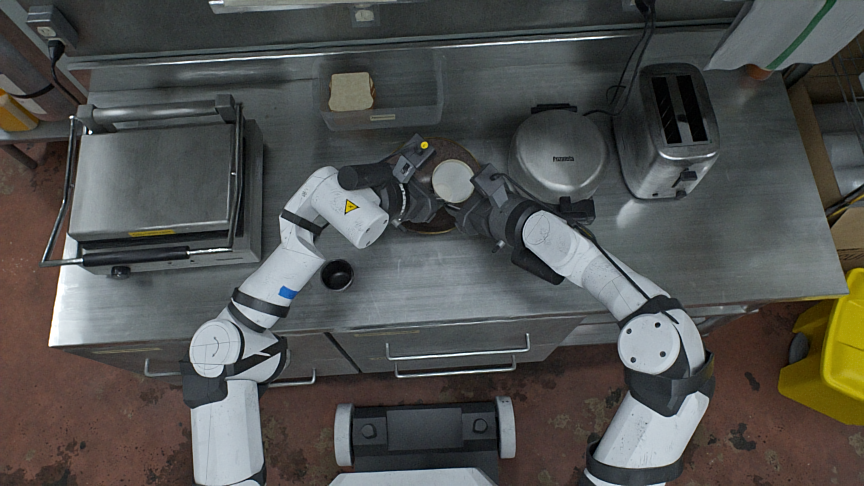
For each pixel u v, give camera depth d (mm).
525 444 2129
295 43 1519
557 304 1382
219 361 811
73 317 1383
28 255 2392
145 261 1197
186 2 1365
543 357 1954
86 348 1403
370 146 1529
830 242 1428
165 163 1315
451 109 1564
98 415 2177
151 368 1684
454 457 1956
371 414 1975
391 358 1550
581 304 1382
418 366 1961
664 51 1587
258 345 858
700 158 1301
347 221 858
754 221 1448
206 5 1378
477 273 1410
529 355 1898
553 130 1398
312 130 1547
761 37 1159
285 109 1569
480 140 1532
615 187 1483
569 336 2089
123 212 1275
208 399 816
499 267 1414
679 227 1445
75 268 1424
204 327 836
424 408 1991
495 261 1420
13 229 2431
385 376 2215
